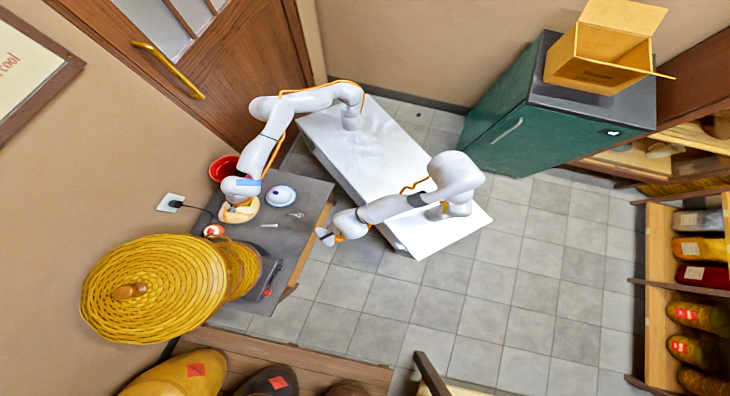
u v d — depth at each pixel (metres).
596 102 1.009
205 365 1.084
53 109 0.503
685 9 0.962
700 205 1.753
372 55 1.562
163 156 0.792
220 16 0.790
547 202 1.781
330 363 1.312
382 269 1.552
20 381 0.649
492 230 1.685
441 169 0.470
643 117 1.002
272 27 1.068
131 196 0.741
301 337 1.402
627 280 1.636
